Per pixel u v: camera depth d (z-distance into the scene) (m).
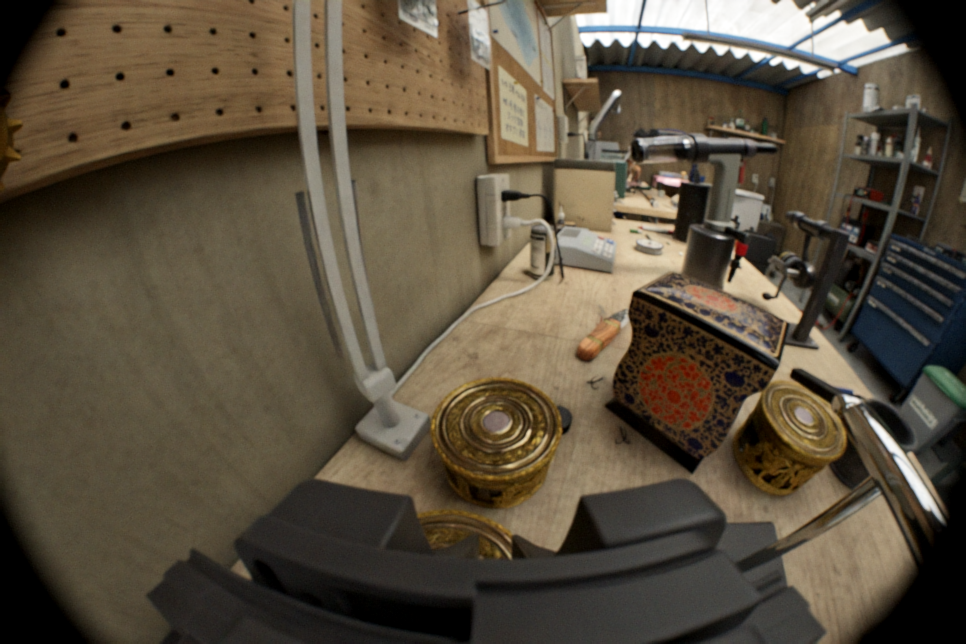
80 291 0.058
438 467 0.226
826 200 1.483
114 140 0.052
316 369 0.219
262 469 0.166
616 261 0.637
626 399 0.247
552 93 0.854
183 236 0.108
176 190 0.098
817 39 0.704
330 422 0.237
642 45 1.948
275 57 0.109
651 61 2.358
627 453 0.217
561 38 1.047
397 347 0.325
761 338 0.133
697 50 1.724
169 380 0.106
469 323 0.438
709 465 0.183
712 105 2.372
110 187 0.064
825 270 0.229
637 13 1.440
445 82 0.274
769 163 2.310
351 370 0.259
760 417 0.161
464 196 0.418
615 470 0.205
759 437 0.156
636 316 0.216
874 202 0.747
